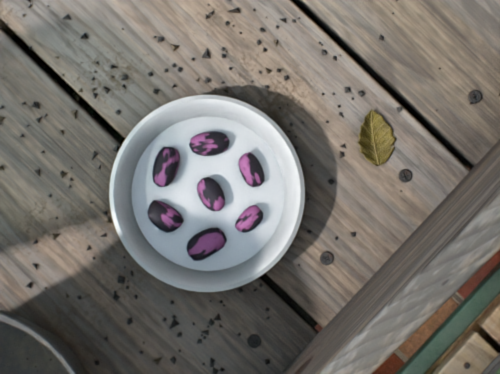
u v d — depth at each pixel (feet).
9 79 1.957
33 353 1.941
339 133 1.956
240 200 1.933
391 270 1.810
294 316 1.950
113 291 1.951
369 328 1.599
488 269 4.900
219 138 1.914
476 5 1.961
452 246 1.557
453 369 3.912
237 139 1.935
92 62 1.958
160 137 1.935
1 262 1.951
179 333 1.944
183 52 1.958
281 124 1.956
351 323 1.726
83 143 1.955
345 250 1.952
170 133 1.935
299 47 1.958
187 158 1.934
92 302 1.950
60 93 1.957
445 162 1.955
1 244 1.952
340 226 1.953
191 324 1.950
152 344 1.949
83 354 1.948
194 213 1.933
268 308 1.948
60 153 1.955
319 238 1.952
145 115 1.956
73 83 1.957
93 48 1.958
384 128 1.953
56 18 1.959
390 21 1.961
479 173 1.833
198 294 1.951
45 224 1.953
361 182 1.954
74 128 1.956
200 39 1.959
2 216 1.953
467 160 1.978
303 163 1.955
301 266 1.951
